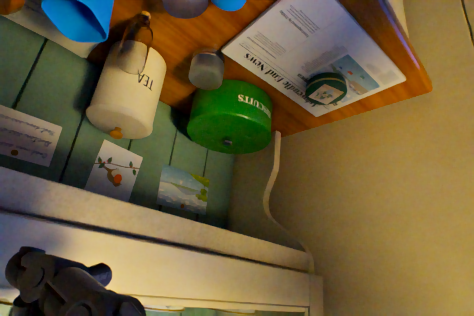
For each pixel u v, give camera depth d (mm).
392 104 607
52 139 487
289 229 682
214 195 716
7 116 449
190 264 333
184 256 330
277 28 428
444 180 492
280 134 730
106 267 171
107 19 355
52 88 504
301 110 628
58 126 497
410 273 480
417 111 565
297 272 472
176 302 313
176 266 320
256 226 656
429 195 500
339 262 571
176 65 542
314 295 491
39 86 490
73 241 254
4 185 244
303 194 688
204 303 338
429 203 496
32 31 500
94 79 561
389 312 482
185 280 324
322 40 439
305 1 383
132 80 467
